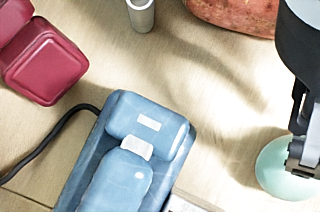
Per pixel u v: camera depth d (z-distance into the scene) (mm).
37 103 437
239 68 441
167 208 377
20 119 436
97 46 439
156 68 439
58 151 436
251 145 440
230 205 438
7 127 436
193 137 381
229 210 438
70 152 436
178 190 407
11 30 387
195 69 440
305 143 267
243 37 442
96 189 327
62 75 402
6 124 436
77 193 374
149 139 338
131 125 338
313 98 265
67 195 375
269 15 379
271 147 400
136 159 331
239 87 441
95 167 375
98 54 439
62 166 436
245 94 440
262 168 396
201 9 402
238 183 439
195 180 438
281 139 402
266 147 407
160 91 439
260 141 440
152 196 375
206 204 405
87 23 439
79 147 437
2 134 436
